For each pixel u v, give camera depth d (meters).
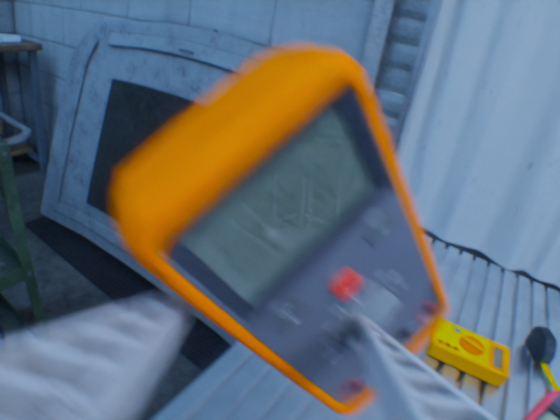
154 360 0.103
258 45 1.280
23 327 1.214
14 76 2.369
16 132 2.533
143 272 1.688
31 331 1.190
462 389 0.536
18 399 0.065
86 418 0.062
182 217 0.098
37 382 0.067
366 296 0.158
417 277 0.175
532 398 0.535
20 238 0.899
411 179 0.936
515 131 0.786
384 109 1.096
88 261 1.759
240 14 1.312
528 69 0.732
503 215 0.855
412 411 0.087
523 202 0.806
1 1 2.103
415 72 0.812
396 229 0.151
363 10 1.082
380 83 1.085
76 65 1.749
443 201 0.921
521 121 0.772
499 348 0.586
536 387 0.555
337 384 0.179
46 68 2.163
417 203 0.941
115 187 1.727
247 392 0.491
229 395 0.473
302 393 0.494
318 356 0.158
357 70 0.109
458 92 0.811
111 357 0.093
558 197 0.775
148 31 1.527
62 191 1.918
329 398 0.178
